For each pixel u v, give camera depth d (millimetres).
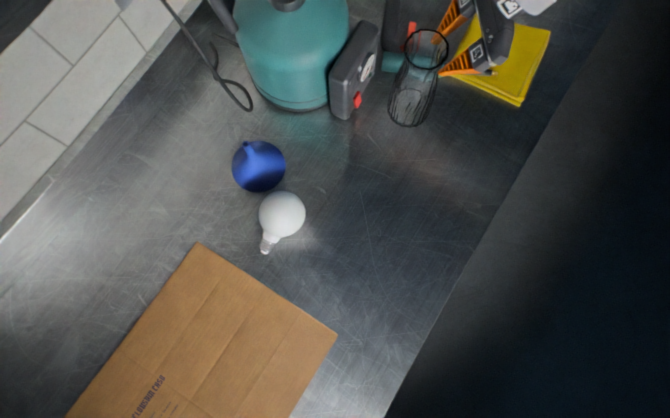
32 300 820
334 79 760
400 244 841
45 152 746
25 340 805
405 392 1625
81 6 664
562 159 1828
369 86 917
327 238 844
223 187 867
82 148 780
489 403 1618
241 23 753
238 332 802
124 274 830
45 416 778
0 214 741
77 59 703
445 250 839
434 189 866
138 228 849
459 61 695
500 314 1688
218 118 900
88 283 826
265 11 735
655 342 1668
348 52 766
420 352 1656
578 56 930
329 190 866
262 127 896
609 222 1768
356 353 797
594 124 1862
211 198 862
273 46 739
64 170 772
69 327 809
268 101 897
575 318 1685
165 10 806
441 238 844
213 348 796
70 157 776
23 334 807
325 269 831
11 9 340
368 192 865
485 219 852
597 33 941
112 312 814
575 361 1651
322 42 744
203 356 793
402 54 895
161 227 849
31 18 353
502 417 1608
